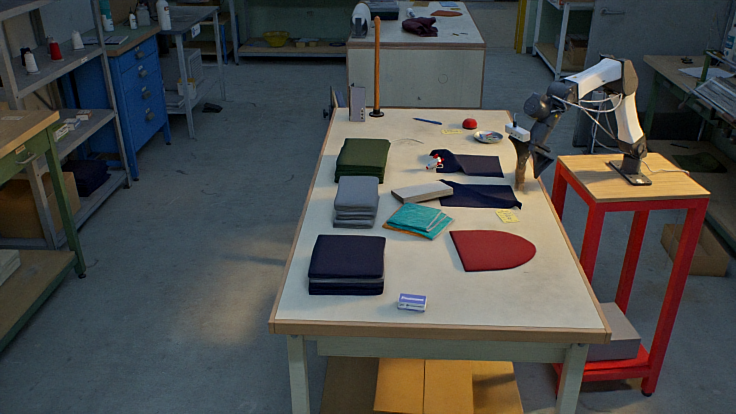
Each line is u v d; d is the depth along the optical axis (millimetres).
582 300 1540
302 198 4017
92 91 4011
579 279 1622
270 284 3153
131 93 4113
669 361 2635
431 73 4033
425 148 2430
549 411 2387
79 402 2431
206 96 5964
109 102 4040
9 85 2850
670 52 4407
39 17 3693
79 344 2740
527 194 2068
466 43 3966
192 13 5183
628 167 2144
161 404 2423
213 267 3294
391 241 1797
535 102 1793
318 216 1933
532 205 1997
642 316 2912
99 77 3965
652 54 4421
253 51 6918
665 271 3251
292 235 3594
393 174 2213
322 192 2084
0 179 2497
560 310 1504
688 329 2825
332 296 1558
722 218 3410
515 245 1757
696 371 2579
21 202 3234
